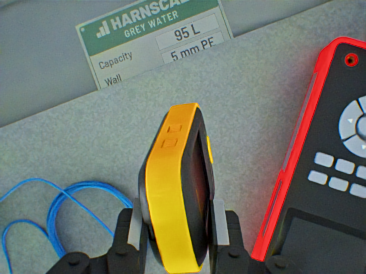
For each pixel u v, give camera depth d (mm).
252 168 369
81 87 386
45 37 387
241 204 372
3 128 389
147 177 197
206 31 372
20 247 395
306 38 358
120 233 205
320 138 319
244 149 369
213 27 371
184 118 243
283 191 322
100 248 388
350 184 319
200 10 371
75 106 381
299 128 330
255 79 364
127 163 380
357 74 313
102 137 381
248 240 374
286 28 359
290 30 359
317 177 320
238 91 366
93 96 379
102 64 383
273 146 366
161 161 200
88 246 389
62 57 386
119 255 184
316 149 320
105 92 378
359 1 352
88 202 386
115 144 380
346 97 315
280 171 360
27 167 389
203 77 368
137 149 378
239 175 371
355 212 320
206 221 244
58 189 374
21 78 391
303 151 321
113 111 378
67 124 383
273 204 338
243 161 370
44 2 385
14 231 395
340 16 354
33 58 389
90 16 381
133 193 381
